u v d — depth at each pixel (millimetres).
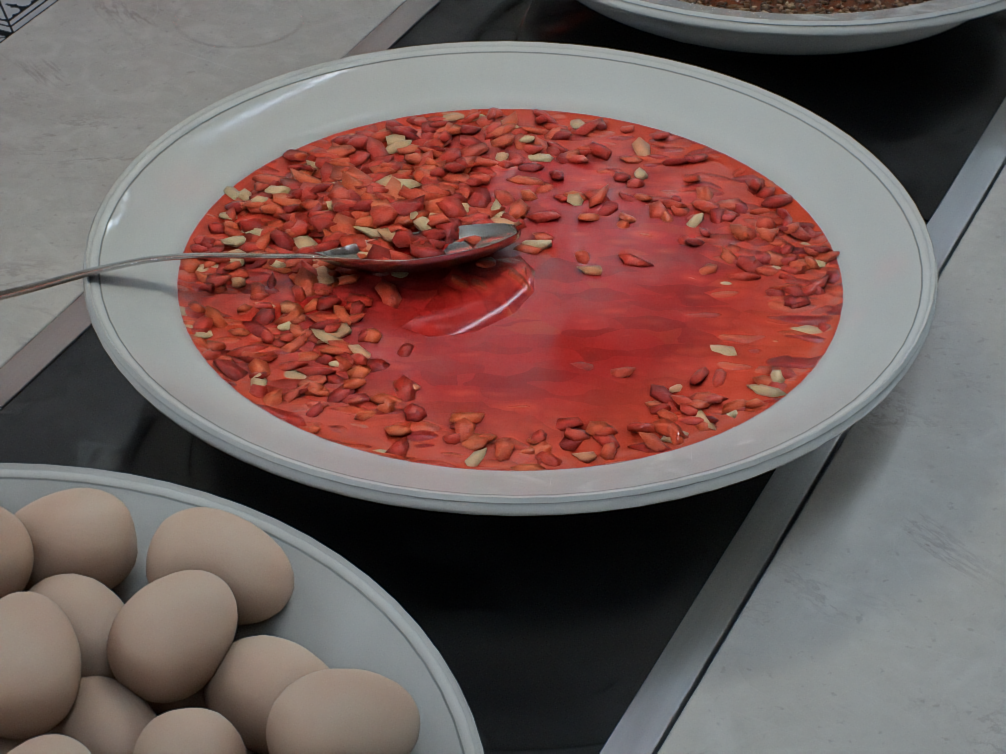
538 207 1238
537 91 1320
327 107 1299
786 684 1038
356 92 1310
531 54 1335
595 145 1284
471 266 1192
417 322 1150
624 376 1118
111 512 970
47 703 876
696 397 1104
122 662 904
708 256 1202
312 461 1041
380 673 939
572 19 1529
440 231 1211
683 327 1152
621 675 1041
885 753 1005
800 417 1075
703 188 1251
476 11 1536
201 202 1228
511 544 1111
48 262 1296
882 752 1005
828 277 1185
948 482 1152
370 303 1163
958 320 1262
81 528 962
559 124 1305
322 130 1289
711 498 1140
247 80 1460
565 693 1032
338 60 1320
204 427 1052
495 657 1049
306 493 1140
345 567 980
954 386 1215
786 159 1263
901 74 1476
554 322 1154
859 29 1367
